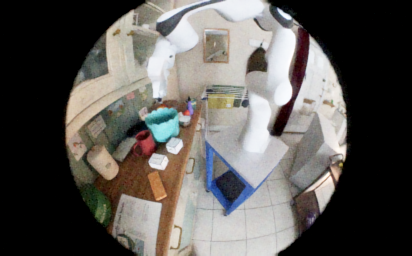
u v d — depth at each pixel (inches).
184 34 9.68
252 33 40.08
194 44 11.99
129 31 8.18
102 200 7.82
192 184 27.56
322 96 50.94
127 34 8.09
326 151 23.77
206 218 34.12
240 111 71.52
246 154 20.20
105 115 15.52
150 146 17.51
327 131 29.66
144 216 9.26
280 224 26.67
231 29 40.55
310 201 26.67
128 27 7.52
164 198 11.96
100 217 5.55
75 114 4.43
